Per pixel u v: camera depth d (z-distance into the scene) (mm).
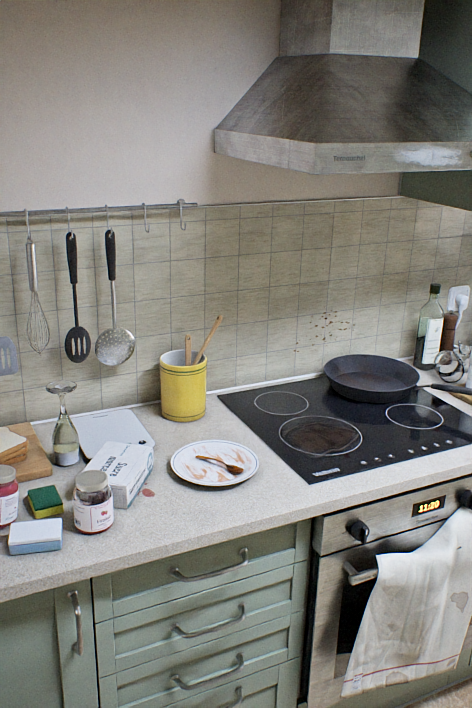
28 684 1335
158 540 1313
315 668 1628
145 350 1821
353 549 1539
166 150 1668
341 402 1905
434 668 1728
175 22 1573
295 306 1983
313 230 1920
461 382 2074
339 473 1549
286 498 1460
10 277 1601
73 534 1324
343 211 1941
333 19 1477
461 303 2223
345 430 1748
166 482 1507
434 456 1645
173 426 1758
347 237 1979
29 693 1344
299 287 1966
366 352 2164
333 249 1972
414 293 2166
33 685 1341
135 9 1526
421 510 1594
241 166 1768
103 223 1652
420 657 1699
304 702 1725
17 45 1449
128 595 1367
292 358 2044
